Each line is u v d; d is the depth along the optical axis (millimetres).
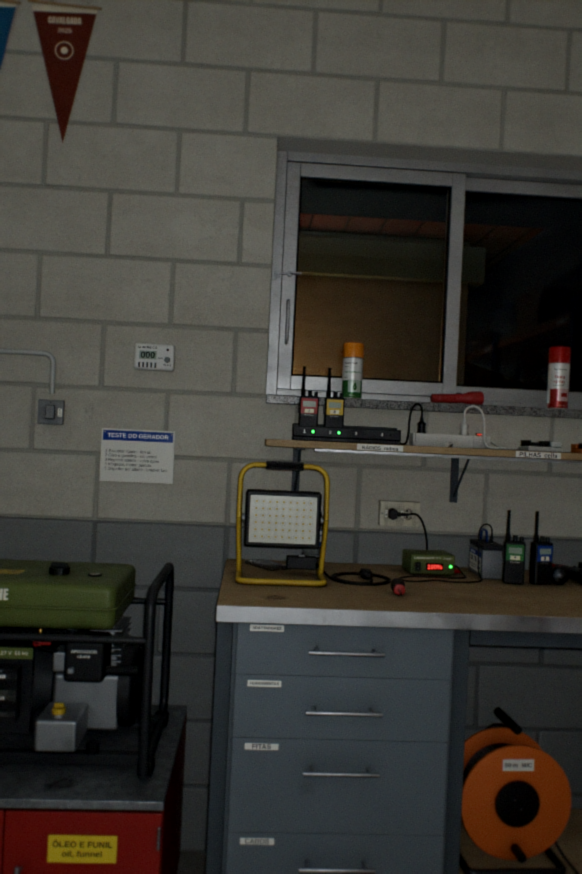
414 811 1658
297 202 2384
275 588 1832
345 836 1649
